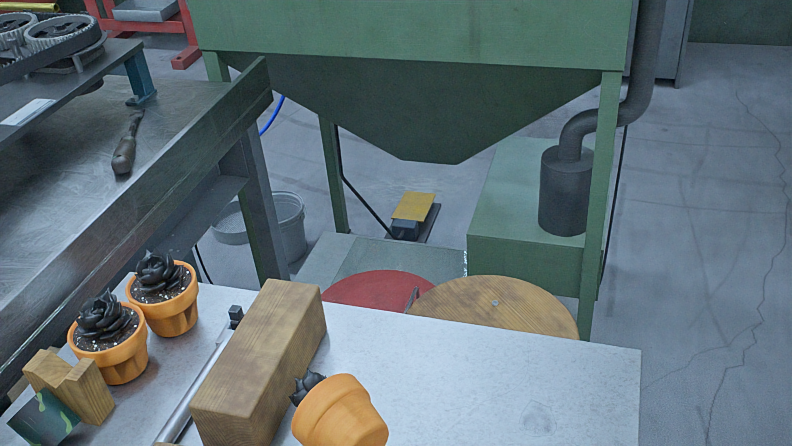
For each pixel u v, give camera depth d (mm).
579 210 1556
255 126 1410
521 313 1227
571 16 1243
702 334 1934
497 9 1273
